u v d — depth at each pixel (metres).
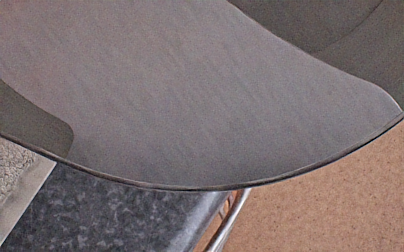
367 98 0.095
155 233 0.397
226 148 0.097
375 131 0.095
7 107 0.105
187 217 0.398
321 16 0.182
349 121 0.095
